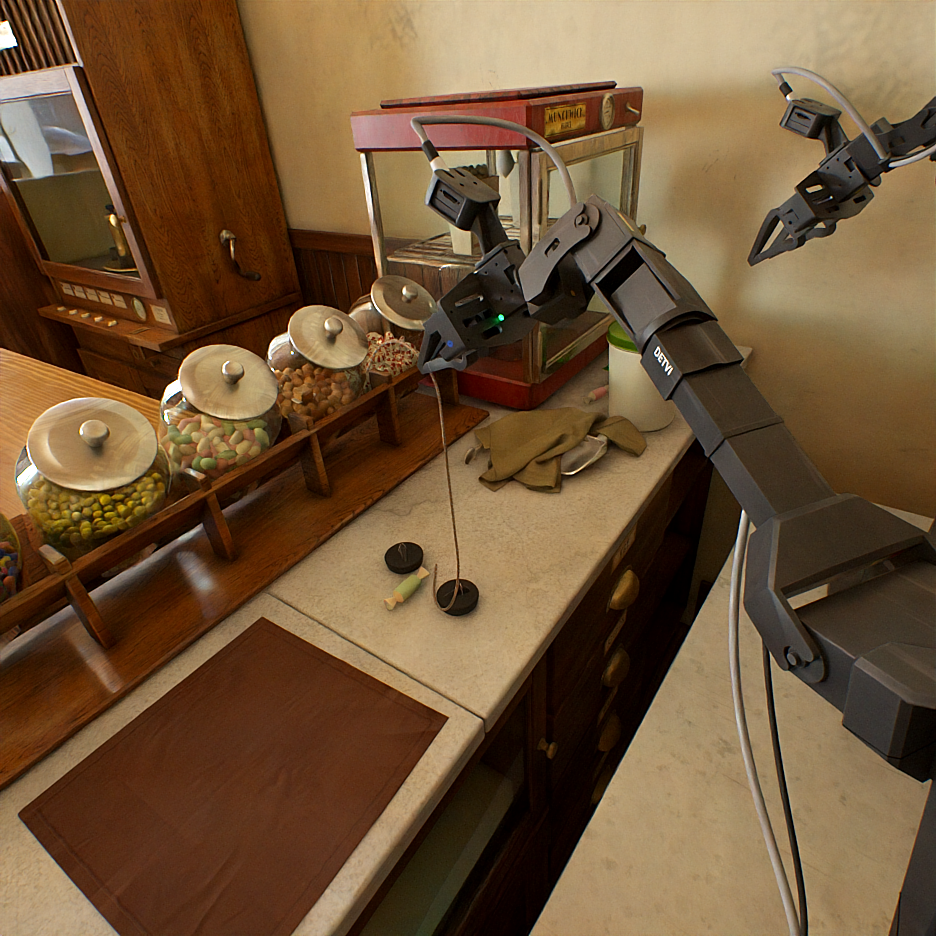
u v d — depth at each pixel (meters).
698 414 0.342
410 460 0.940
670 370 0.352
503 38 1.258
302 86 1.625
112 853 0.481
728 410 0.336
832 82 0.988
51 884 0.466
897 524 0.302
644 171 1.225
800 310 1.183
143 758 0.550
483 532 0.795
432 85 1.403
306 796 0.509
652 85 1.141
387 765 0.528
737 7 1.012
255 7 1.587
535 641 0.634
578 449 0.931
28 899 0.458
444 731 0.553
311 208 1.831
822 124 0.636
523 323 0.505
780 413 1.305
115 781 0.533
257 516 0.842
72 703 0.594
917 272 1.046
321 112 1.630
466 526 0.808
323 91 1.592
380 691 0.594
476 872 0.843
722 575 0.888
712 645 0.782
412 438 1.000
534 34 1.219
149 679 0.628
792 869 0.559
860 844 0.573
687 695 0.722
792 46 0.995
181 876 0.463
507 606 0.680
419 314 0.921
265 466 0.770
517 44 1.248
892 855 0.563
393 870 0.526
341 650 0.642
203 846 0.481
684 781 0.635
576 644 0.795
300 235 1.888
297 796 0.510
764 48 1.018
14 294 2.040
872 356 1.149
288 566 0.753
